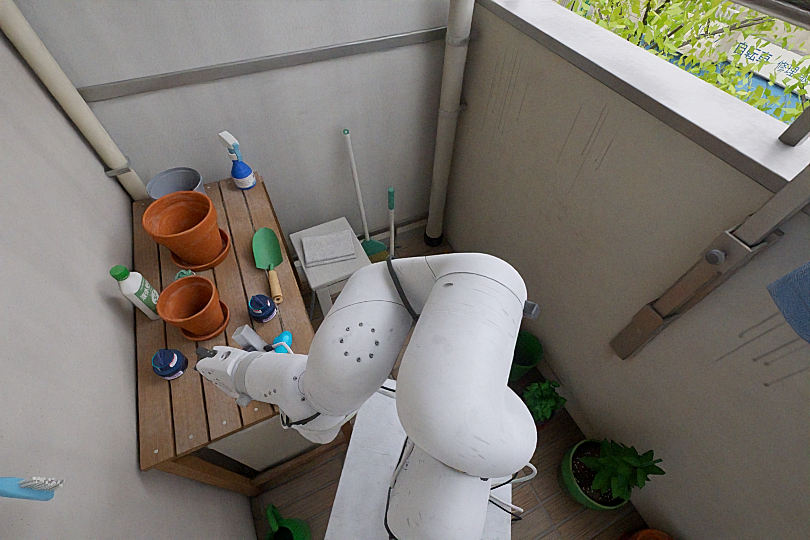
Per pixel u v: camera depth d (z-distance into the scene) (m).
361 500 0.716
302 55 1.118
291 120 1.270
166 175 1.101
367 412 0.816
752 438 0.818
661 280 0.895
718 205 0.725
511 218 1.390
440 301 0.294
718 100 0.755
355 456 0.763
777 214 0.597
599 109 0.895
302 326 0.904
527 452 0.264
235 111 1.170
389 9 1.139
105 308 0.816
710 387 0.870
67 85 0.892
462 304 0.283
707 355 0.850
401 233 2.047
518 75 1.108
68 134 0.933
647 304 0.878
